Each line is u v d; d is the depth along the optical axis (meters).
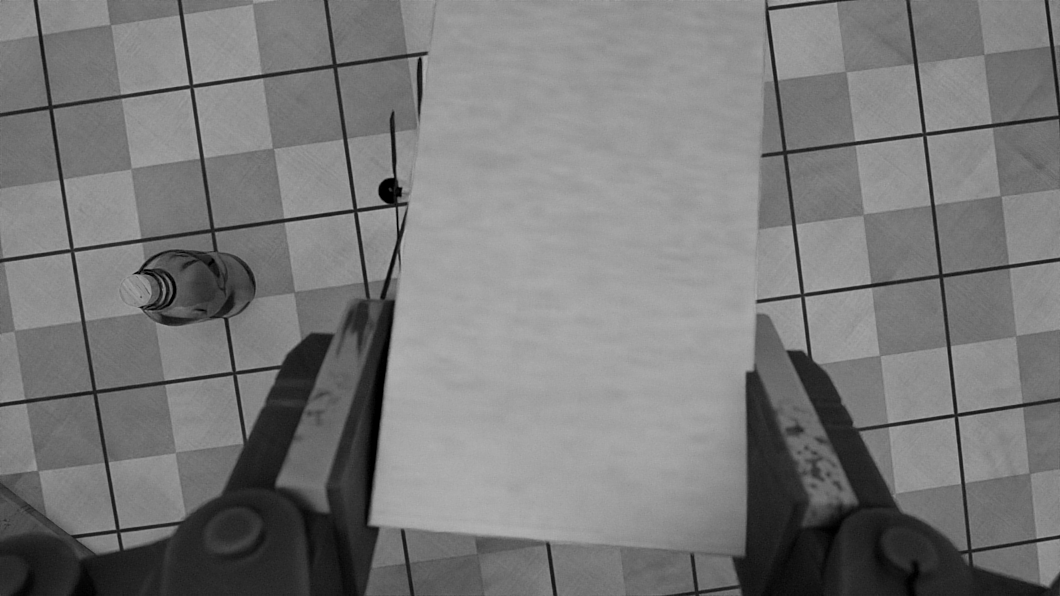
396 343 0.087
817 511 0.073
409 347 0.087
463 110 0.093
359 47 0.419
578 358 0.088
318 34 0.419
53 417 0.425
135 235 0.422
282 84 0.420
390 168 0.422
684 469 0.087
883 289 0.429
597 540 0.085
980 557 0.436
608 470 0.086
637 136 0.094
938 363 0.431
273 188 0.422
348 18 0.419
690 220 0.092
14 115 0.418
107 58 0.418
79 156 0.420
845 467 0.082
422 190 0.091
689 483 0.087
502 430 0.086
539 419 0.087
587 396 0.088
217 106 0.420
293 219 0.423
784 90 0.423
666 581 0.434
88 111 0.419
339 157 0.422
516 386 0.087
